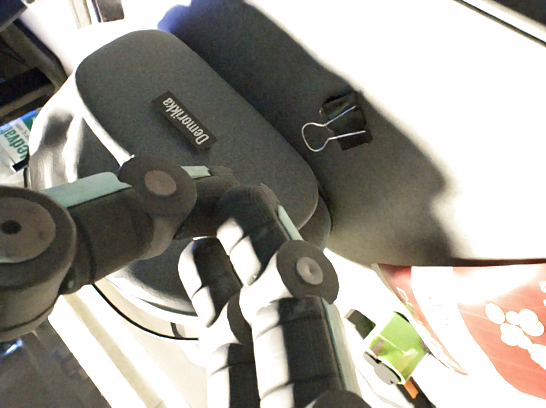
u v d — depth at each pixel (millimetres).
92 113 258
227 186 132
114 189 106
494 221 210
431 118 199
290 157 266
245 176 253
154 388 703
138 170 116
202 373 731
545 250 198
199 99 269
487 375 245
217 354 118
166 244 126
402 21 178
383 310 371
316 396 84
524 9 145
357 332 404
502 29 150
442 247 254
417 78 191
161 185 117
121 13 332
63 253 86
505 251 217
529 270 189
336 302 445
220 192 130
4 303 81
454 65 173
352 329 410
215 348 125
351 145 241
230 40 284
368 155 251
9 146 417
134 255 109
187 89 272
